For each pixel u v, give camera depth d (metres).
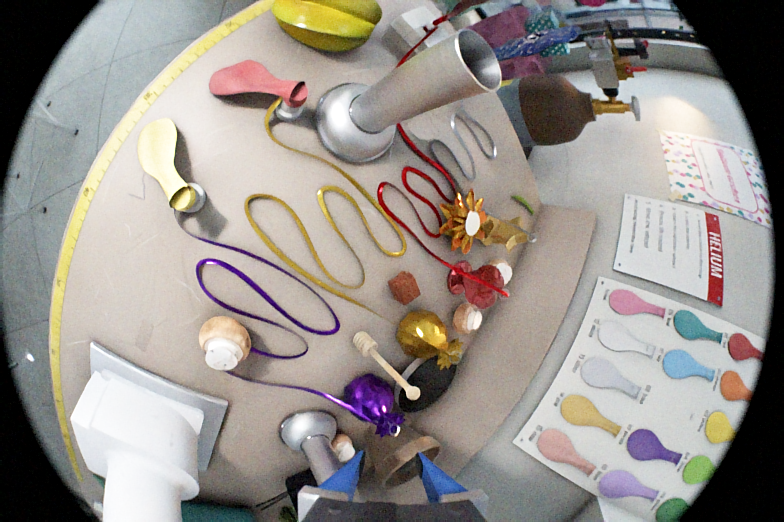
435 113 0.248
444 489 0.089
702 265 0.137
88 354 0.089
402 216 0.260
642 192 0.285
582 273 0.341
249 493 0.228
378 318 0.277
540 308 0.355
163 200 0.129
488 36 0.524
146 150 0.099
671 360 0.140
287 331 0.219
